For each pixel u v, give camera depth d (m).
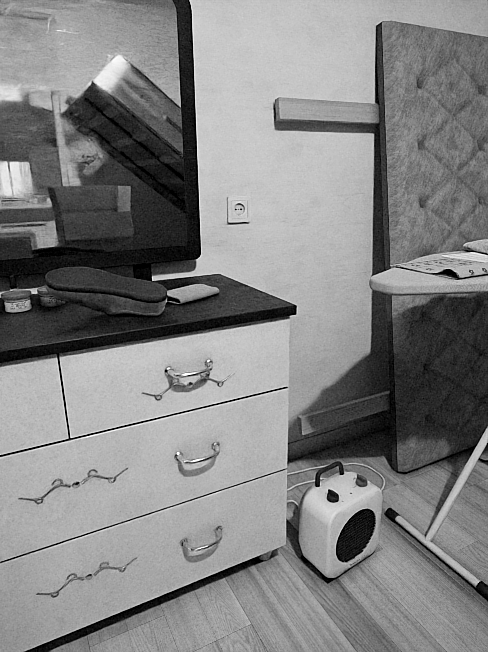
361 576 1.331
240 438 1.167
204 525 1.188
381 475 1.770
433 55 1.582
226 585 1.308
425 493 1.676
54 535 1.007
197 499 1.156
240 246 1.545
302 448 1.897
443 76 1.613
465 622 1.190
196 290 1.196
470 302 1.796
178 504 1.137
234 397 1.126
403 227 1.611
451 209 1.702
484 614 1.211
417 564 1.370
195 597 1.272
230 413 1.133
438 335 1.737
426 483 1.730
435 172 1.643
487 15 1.762
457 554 1.404
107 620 1.209
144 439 1.045
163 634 1.170
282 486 1.276
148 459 1.063
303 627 1.183
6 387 0.883
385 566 1.364
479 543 1.444
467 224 1.744
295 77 1.478
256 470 1.219
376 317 1.909
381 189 1.749
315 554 1.306
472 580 1.287
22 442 0.923
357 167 1.674
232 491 1.200
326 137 1.585
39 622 1.046
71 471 0.986
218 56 1.353
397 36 1.514
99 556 1.071
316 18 1.458
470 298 1.796
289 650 1.126
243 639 1.154
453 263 1.163
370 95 1.620
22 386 0.895
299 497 1.665
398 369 1.709
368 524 1.344
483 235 1.788
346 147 1.631
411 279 1.010
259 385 1.151
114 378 0.975
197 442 1.112
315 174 1.603
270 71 1.435
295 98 1.455
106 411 0.987
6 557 0.971
